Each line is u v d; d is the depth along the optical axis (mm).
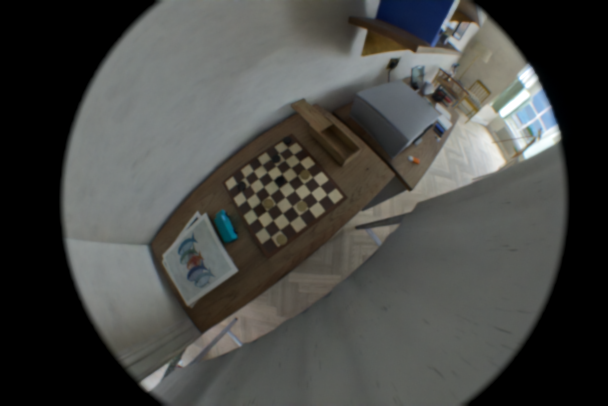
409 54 550
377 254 426
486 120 1731
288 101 453
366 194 437
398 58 539
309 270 1171
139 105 122
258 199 416
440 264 174
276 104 430
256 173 434
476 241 131
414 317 129
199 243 372
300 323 333
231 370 199
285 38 231
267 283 368
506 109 1069
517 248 57
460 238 168
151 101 141
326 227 411
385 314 178
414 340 99
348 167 455
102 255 130
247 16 131
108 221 162
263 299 1091
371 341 142
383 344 125
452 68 770
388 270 301
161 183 301
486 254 100
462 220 202
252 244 392
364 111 540
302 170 440
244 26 150
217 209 411
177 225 390
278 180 424
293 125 488
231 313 336
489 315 50
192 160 352
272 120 483
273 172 436
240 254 383
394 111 486
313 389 97
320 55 340
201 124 292
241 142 463
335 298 350
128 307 138
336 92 571
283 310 1074
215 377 172
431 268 188
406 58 580
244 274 370
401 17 173
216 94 258
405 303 167
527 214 61
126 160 161
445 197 327
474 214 176
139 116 137
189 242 370
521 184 82
